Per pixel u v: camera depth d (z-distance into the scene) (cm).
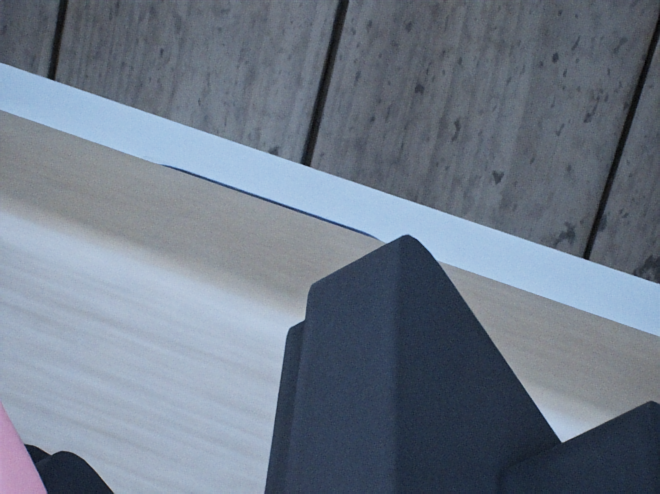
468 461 6.6
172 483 15.5
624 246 91.1
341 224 24.1
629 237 90.8
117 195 16.4
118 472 15.7
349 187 26.4
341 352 6.8
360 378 6.5
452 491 6.2
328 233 16.8
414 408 6.3
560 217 91.9
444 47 91.6
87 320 15.4
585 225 91.5
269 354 14.8
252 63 95.7
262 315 14.8
